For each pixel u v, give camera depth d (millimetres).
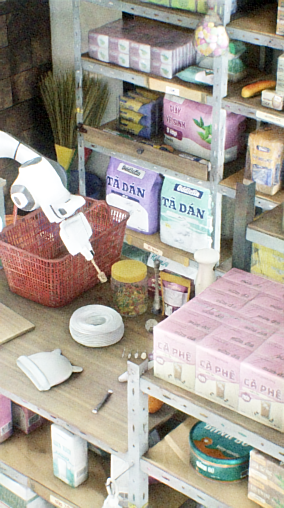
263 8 4328
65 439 3178
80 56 4725
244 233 2960
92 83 5154
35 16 5199
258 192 4421
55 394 3121
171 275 3395
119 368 3232
